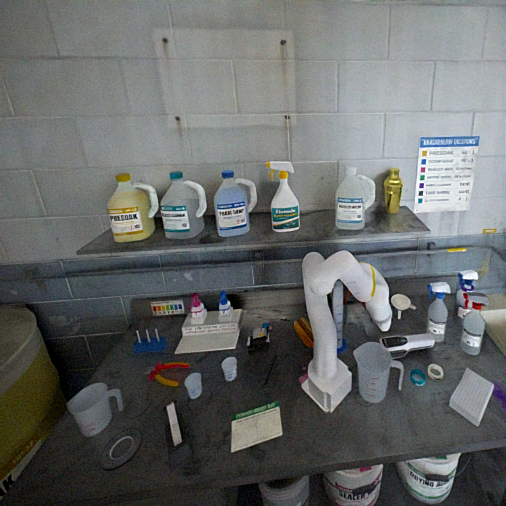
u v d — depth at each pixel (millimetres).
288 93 1124
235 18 1030
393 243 1375
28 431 1013
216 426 883
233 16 1028
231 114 1127
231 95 1103
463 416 907
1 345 1053
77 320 1306
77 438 854
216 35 1039
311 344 1131
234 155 1170
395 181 1179
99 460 802
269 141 1170
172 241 1002
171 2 995
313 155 1207
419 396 968
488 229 1408
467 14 1114
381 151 1240
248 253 1305
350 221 1067
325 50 1094
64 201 1147
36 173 1105
